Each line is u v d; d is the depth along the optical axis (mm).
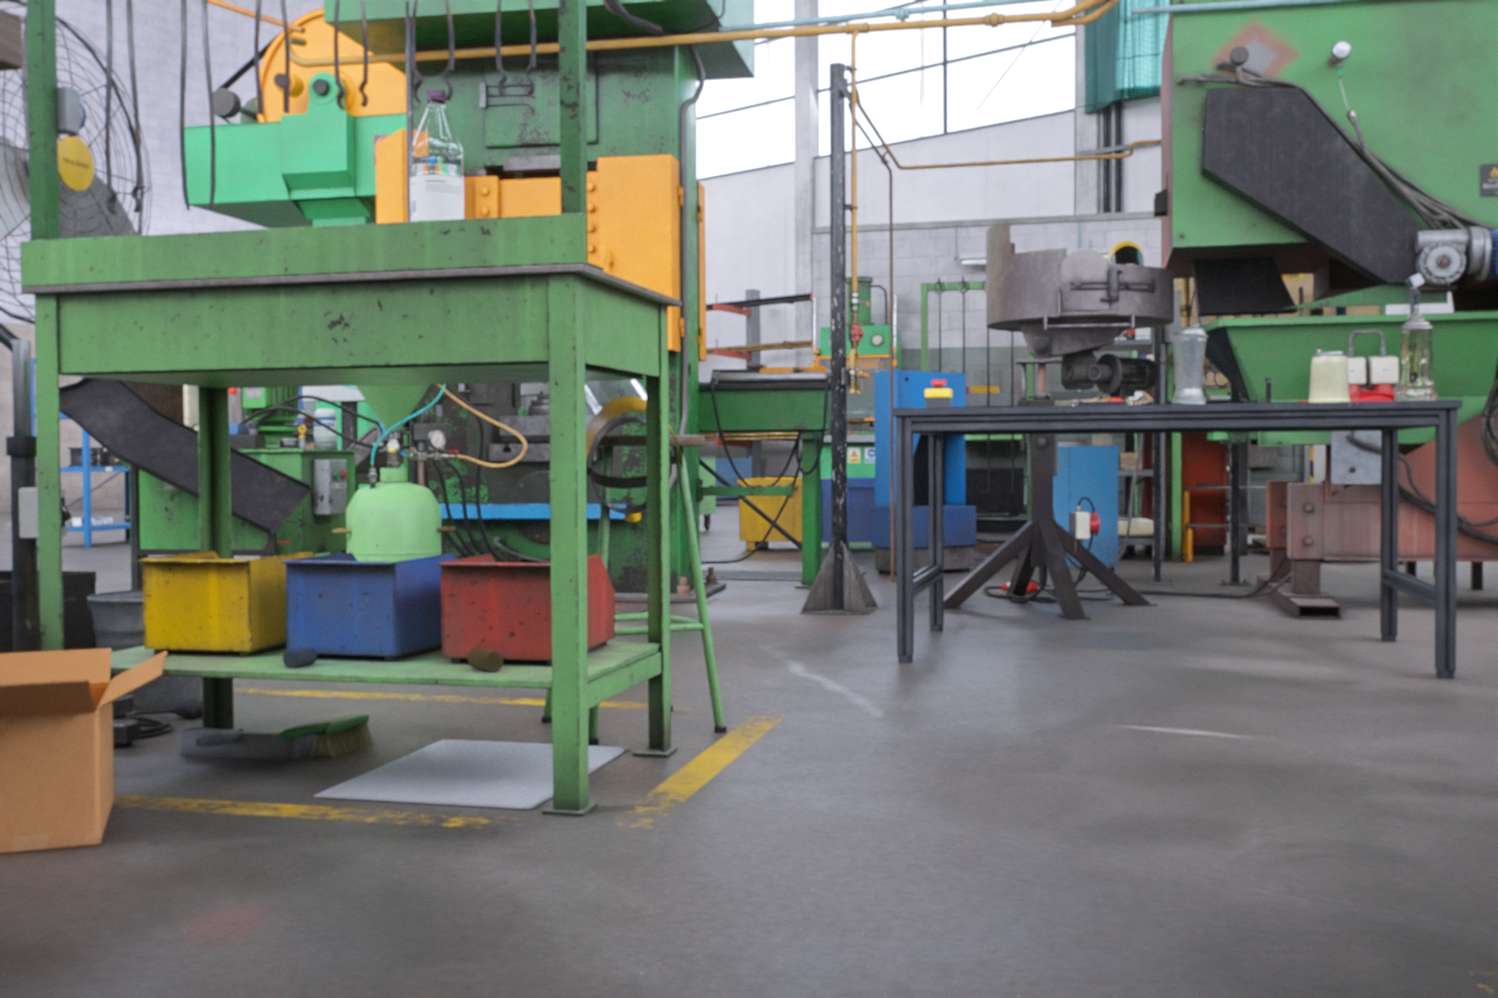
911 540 3933
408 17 5543
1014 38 18577
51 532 2500
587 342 2328
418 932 1710
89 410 5535
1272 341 5121
